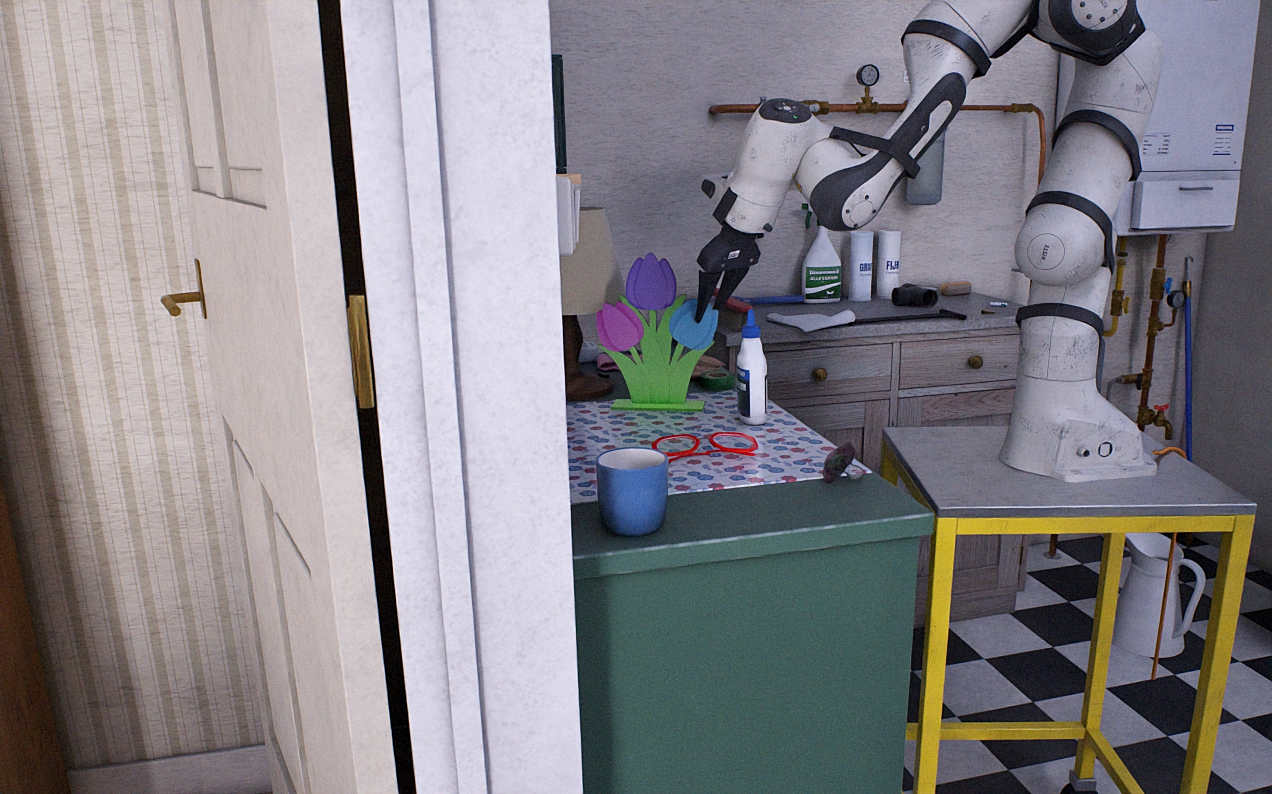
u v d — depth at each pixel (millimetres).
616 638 1043
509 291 838
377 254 804
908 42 1256
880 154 1243
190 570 1771
